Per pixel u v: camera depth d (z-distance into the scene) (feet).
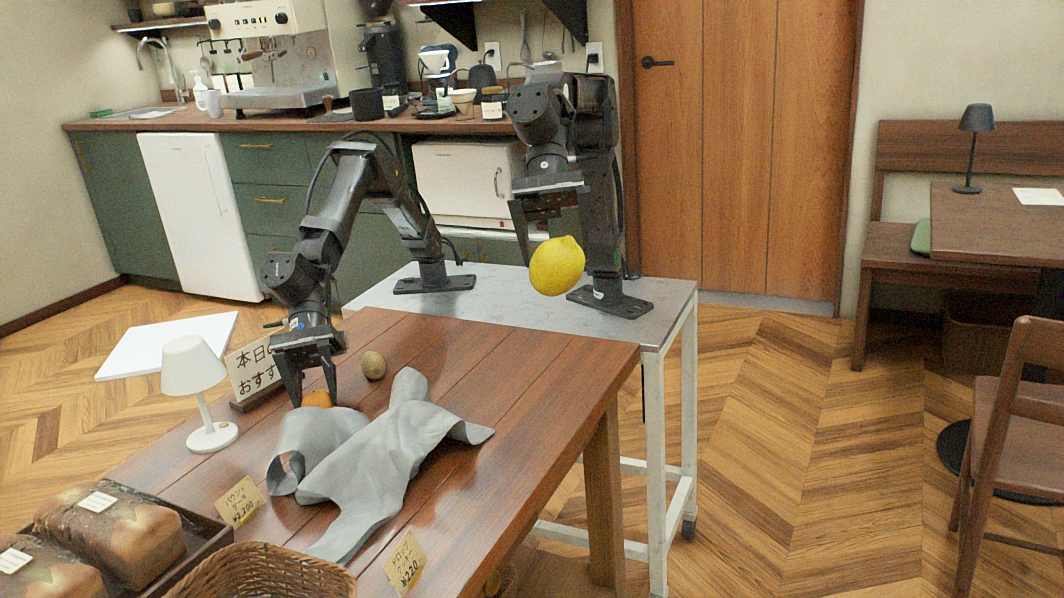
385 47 10.222
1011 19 7.560
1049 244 5.285
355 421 3.333
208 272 11.725
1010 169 8.005
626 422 7.844
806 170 9.477
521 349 4.335
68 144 12.063
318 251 3.933
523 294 5.303
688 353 5.424
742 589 5.619
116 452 8.133
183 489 3.341
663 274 10.985
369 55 10.326
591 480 4.491
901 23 8.008
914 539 5.932
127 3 12.698
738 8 9.046
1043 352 3.827
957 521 5.913
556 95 3.401
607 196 4.522
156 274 12.502
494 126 8.390
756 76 9.278
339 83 10.281
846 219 9.112
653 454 4.754
